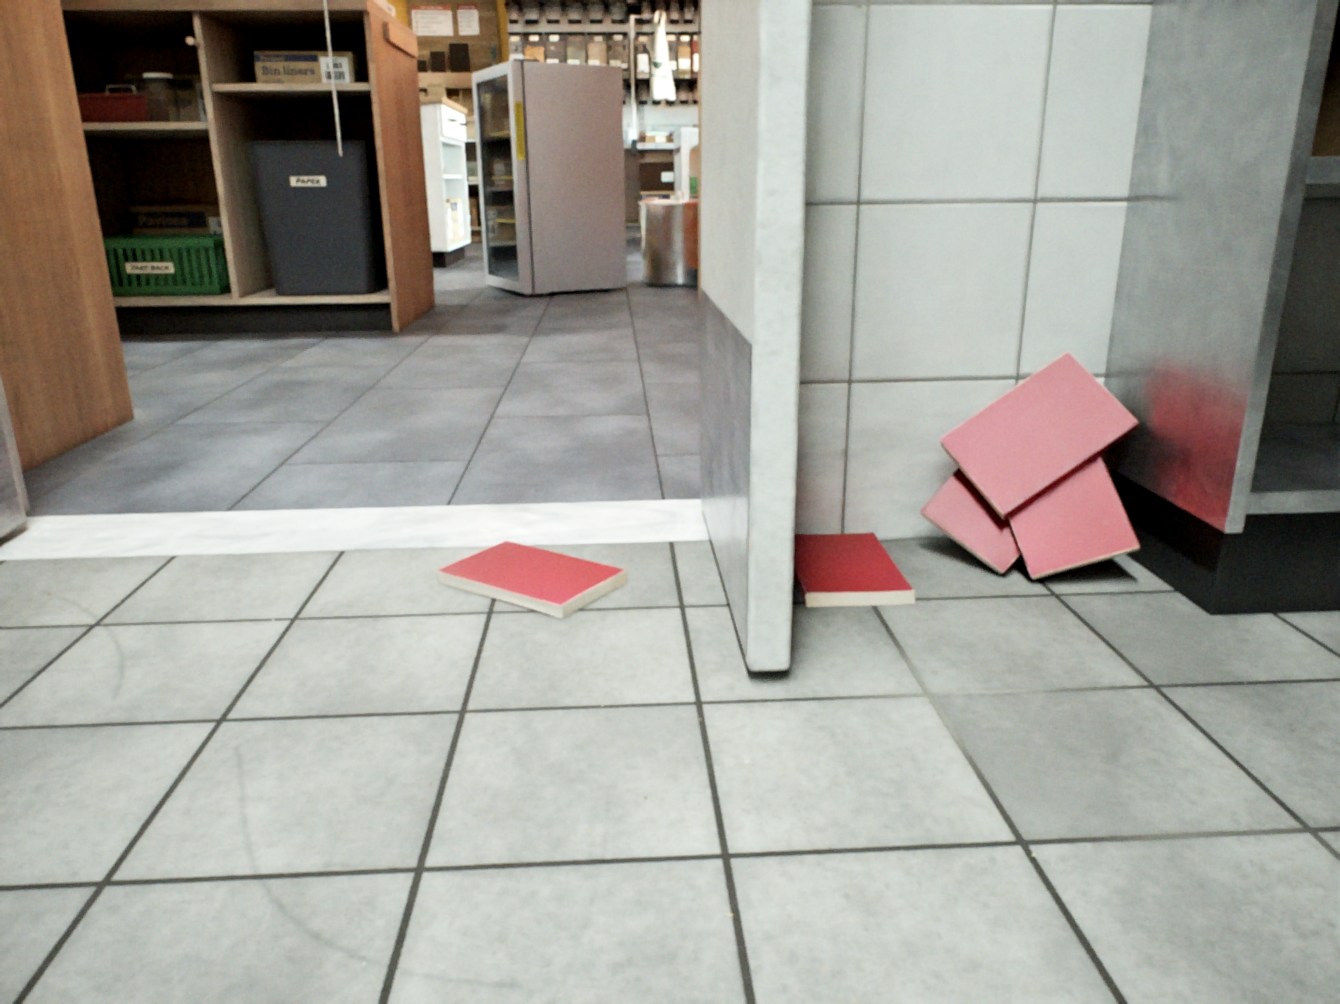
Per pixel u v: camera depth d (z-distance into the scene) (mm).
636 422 1819
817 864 637
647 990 539
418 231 3301
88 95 2803
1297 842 654
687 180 6206
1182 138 986
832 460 1172
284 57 2853
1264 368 885
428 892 615
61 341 1643
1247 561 977
